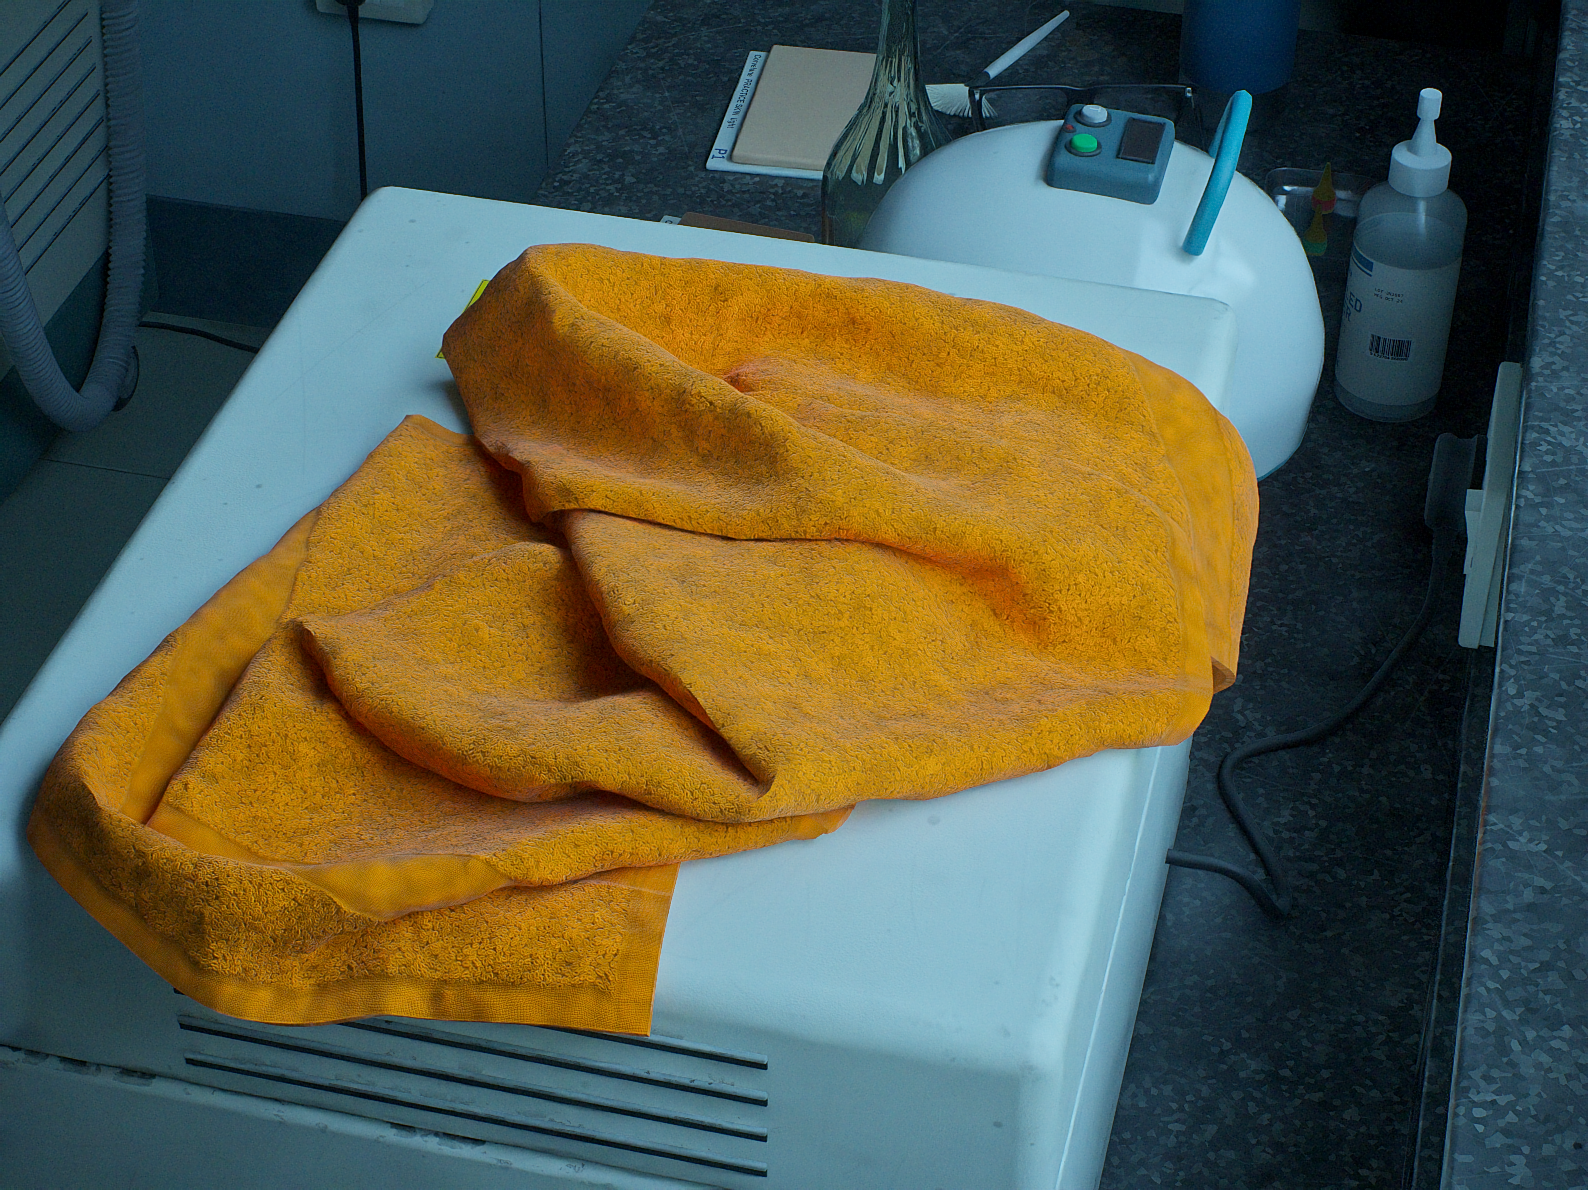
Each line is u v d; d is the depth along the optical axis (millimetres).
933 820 998
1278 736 1456
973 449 1091
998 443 1093
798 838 985
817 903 967
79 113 2880
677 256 1268
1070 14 2045
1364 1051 1305
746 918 961
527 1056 970
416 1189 1028
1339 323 1751
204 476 1145
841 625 1029
